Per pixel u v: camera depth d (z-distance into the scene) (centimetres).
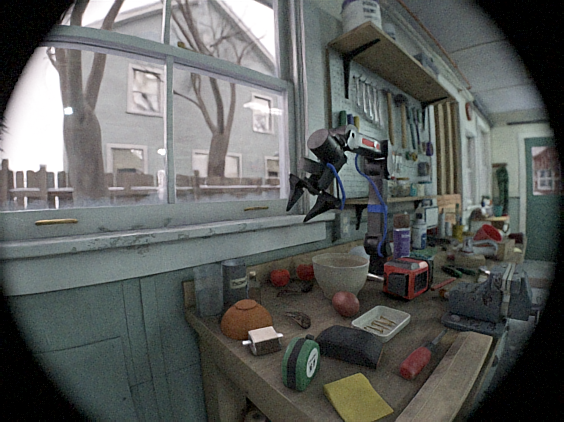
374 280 83.0
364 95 117.3
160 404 62.8
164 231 60.6
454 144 248.5
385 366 40.0
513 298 43.5
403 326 51.3
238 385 52.1
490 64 197.8
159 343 63.4
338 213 108.0
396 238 91.5
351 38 96.7
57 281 48.3
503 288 42.8
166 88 68.0
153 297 62.7
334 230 110.1
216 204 78.3
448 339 45.6
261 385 39.3
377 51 106.0
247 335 50.6
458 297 52.1
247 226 75.6
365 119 121.6
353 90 115.0
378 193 80.1
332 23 109.0
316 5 99.1
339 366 41.1
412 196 143.8
